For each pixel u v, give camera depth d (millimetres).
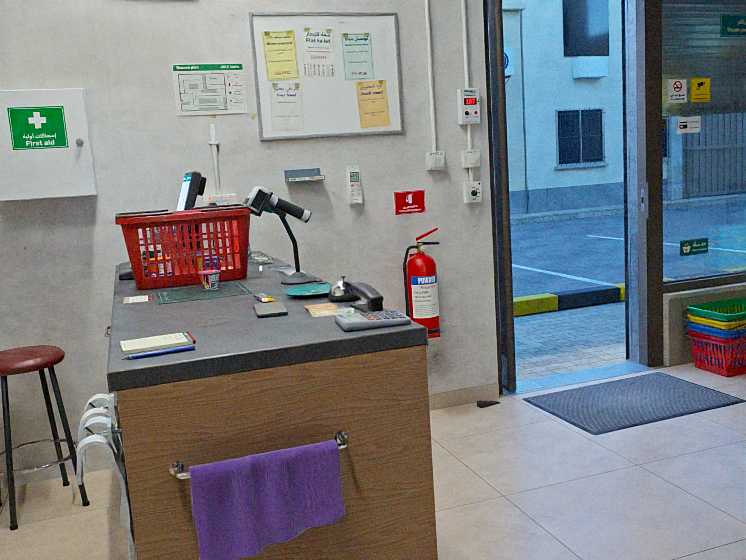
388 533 1499
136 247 2215
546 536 2356
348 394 1432
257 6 3139
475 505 2603
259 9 3143
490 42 3624
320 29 3226
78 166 2840
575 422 3339
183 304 1939
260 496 1347
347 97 3305
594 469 2835
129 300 2068
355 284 1708
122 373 1287
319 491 1373
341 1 3254
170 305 1937
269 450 1393
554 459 2955
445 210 3546
